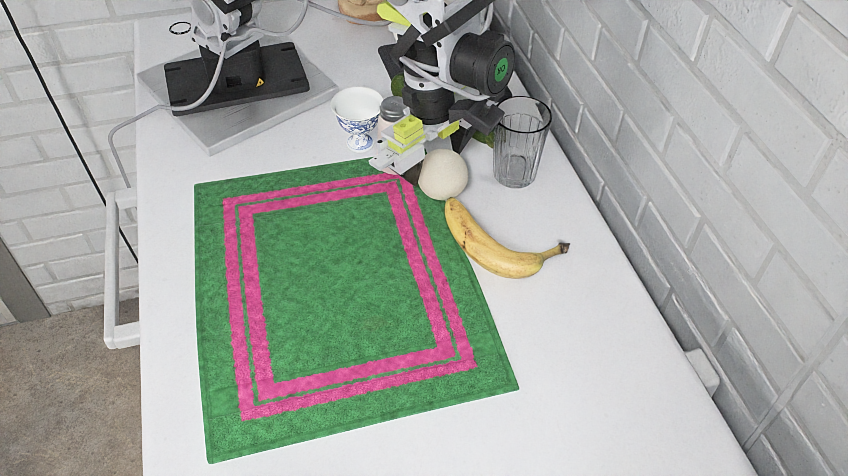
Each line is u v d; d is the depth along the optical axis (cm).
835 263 71.9
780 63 74.0
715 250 91.7
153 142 106.9
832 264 72.3
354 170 103.0
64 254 173.7
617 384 81.1
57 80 140.7
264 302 87.3
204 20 101.8
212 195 99.2
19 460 162.1
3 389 173.9
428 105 86.3
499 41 76.5
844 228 69.9
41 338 183.6
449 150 96.6
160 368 81.5
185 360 82.3
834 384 75.5
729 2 79.8
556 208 99.2
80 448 164.3
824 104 69.3
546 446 76.0
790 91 74.0
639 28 98.9
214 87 109.6
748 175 82.4
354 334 84.5
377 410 78.0
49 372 177.2
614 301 88.8
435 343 83.8
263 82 112.0
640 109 103.0
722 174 87.9
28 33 132.8
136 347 182.3
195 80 112.5
